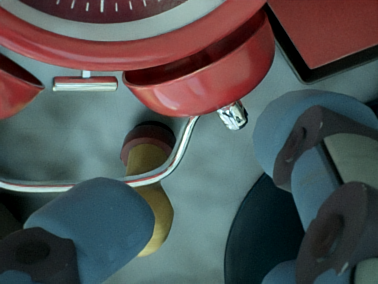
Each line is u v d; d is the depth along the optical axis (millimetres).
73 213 174
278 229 351
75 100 368
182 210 402
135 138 358
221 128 370
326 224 115
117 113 370
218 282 430
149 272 430
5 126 380
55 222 172
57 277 164
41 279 162
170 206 329
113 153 384
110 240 174
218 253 417
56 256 167
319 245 114
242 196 393
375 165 126
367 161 127
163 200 326
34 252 168
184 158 382
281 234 348
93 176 394
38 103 371
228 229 407
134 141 359
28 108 373
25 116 376
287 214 349
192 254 419
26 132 381
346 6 313
